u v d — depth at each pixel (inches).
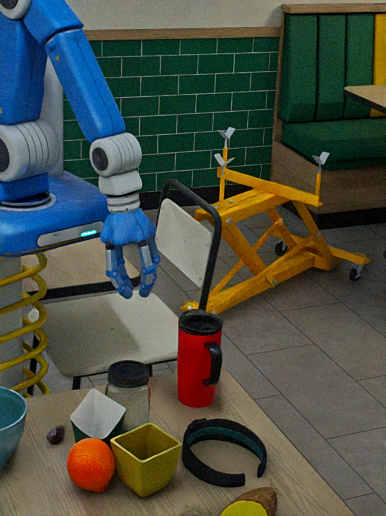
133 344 111.41
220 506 66.36
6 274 86.73
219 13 196.53
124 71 192.19
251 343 152.47
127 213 71.89
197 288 170.14
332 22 203.16
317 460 124.40
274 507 63.71
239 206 154.03
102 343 111.39
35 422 74.49
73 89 71.33
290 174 204.98
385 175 200.19
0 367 87.12
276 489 63.79
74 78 70.92
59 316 116.77
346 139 194.74
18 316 89.27
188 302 153.36
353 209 199.85
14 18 72.96
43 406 76.61
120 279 73.04
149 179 202.46
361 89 185.51
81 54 71.46
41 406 76.60
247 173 211.57
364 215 203.02
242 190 212.48
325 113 207.41
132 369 70.98
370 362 149.07
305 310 164.52
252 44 201.50
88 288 98.10
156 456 65.15
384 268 183.20
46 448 71.44
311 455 125.34
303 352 150.74
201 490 67.86
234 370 144.33
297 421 132.53
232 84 202.76
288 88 202.59
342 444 128.07
